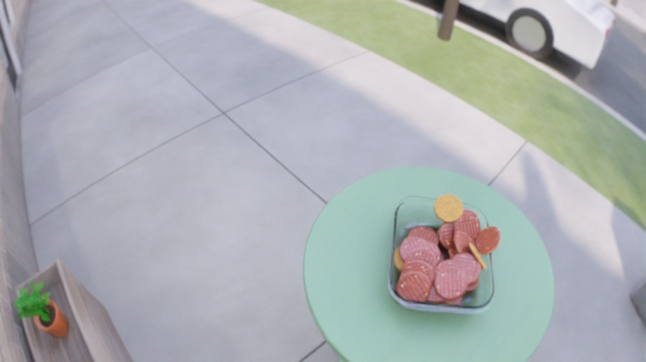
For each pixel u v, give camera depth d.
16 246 1.164
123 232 1.568
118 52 2.942
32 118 2.202
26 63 2.990
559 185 1.970
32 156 1.891
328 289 0.702
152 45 3.008
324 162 1.988
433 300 0.655
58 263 0.961
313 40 3.061
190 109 2.279
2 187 1.268
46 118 2.199
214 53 2.851
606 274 1.507
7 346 0.633
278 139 2.101
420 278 0.673
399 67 2.796
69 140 2.022
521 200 1.867
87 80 2.584
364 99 2.436
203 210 1.708
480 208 0.869
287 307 1.395
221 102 2.342
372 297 0.693
